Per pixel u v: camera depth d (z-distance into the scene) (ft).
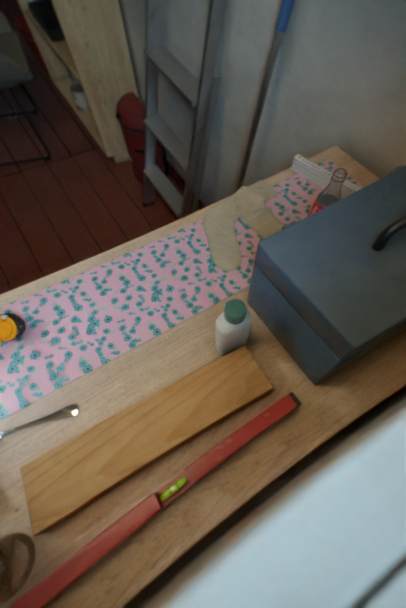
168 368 1.934
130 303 2.151
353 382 1.894
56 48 6.593
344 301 1.453
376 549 0.466
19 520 1.599
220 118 4.448
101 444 1.624
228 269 2.277
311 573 0.453
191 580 0.456
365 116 2.688
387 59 2.397
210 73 3.851
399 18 2.252
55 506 1.511
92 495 1.526
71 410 1.810
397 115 2.487
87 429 1.775
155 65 4.432
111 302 2.155
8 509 1.620
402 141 2.534
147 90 4.930
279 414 1.641
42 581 1.364
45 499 1.524
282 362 1.950
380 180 1.821
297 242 1.621
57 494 1.532
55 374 1.920
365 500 0.491
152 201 6.607
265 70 3.382
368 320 1.407
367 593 0.462
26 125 7.822
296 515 0.481
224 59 3.855
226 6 3.490
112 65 5.928
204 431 1.740
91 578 1.498
